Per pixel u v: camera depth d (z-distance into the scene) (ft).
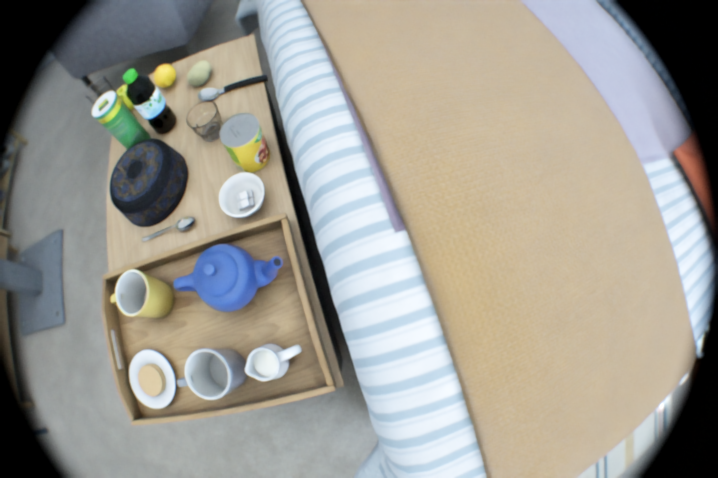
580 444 1.071
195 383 1.448
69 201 3.574
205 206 1.971
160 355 1.661
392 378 1.267
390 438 1.247
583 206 1.341
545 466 1.063
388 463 1.398
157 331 1.746
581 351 1.194
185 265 1.848
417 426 1.198
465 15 1.660
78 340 3.103
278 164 2.041
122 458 2.756
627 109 1.620
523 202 1.331
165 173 1.774
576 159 1.397
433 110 1.431
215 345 1.740
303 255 1.902
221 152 2.066
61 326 3.131
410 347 1.269
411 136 1.401
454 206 1.321
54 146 3.850
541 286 1.259
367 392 1.396
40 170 3.738
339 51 1.549
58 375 2.955
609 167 1.402
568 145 1.422
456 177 1.351
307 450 2.931
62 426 2.762
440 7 1.671
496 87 1.491
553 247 1.295
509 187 1.343
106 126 1.639
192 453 2.861
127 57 2.964
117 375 1.533
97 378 3.002
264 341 1.753
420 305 1.297
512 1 1.770
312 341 1.759
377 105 1.448
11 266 2.556
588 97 1.533
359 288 1.353
